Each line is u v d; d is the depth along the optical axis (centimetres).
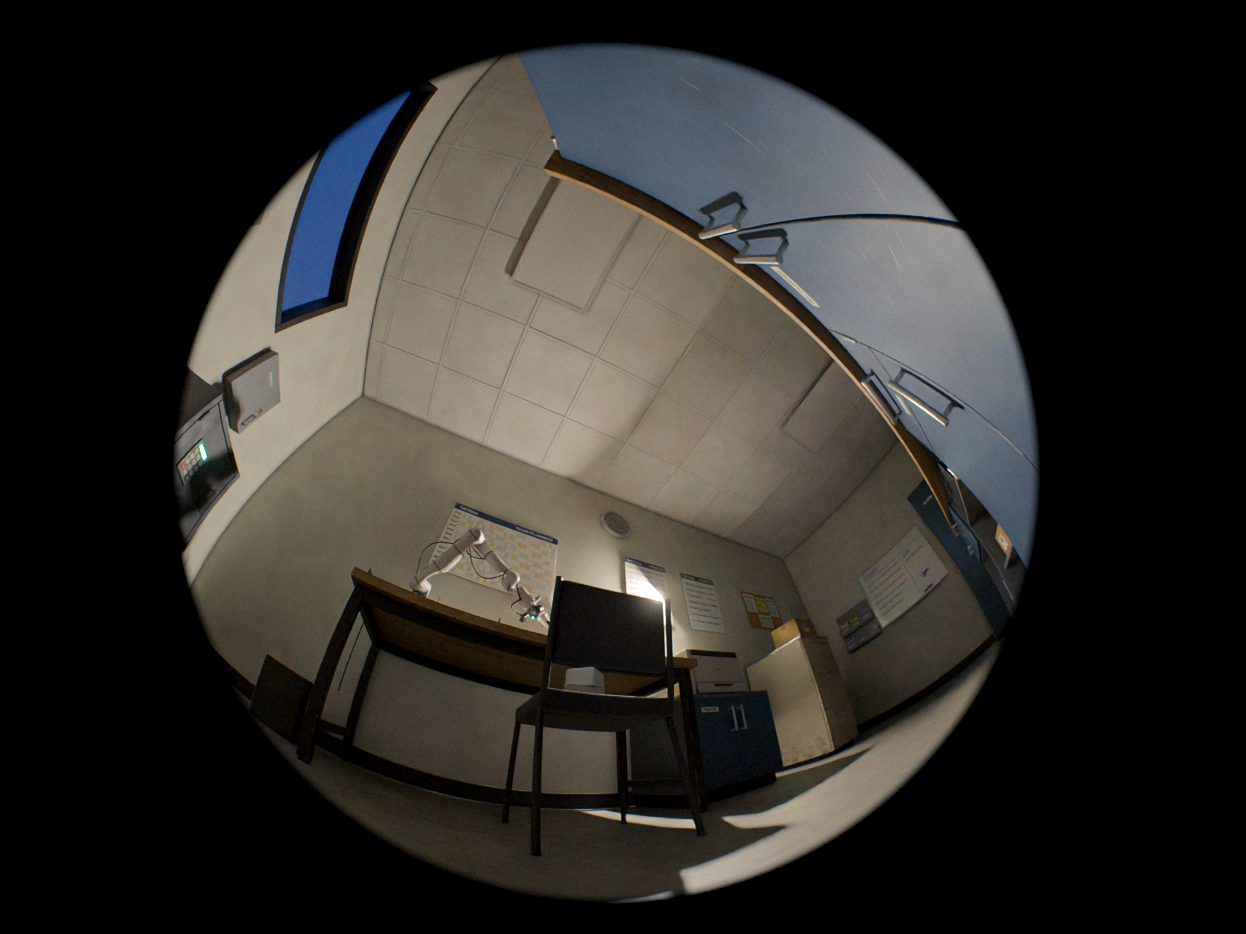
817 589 328.4
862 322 35.2
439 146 123.2
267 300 81.2
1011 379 9.9
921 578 202.9
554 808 93.6
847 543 313.2
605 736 139.4
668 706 77.1
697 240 46.3
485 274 194.9
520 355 235.6
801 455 296.1
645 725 137.5
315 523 142.2
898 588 225.2
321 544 136.6
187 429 36.9
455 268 189.3
